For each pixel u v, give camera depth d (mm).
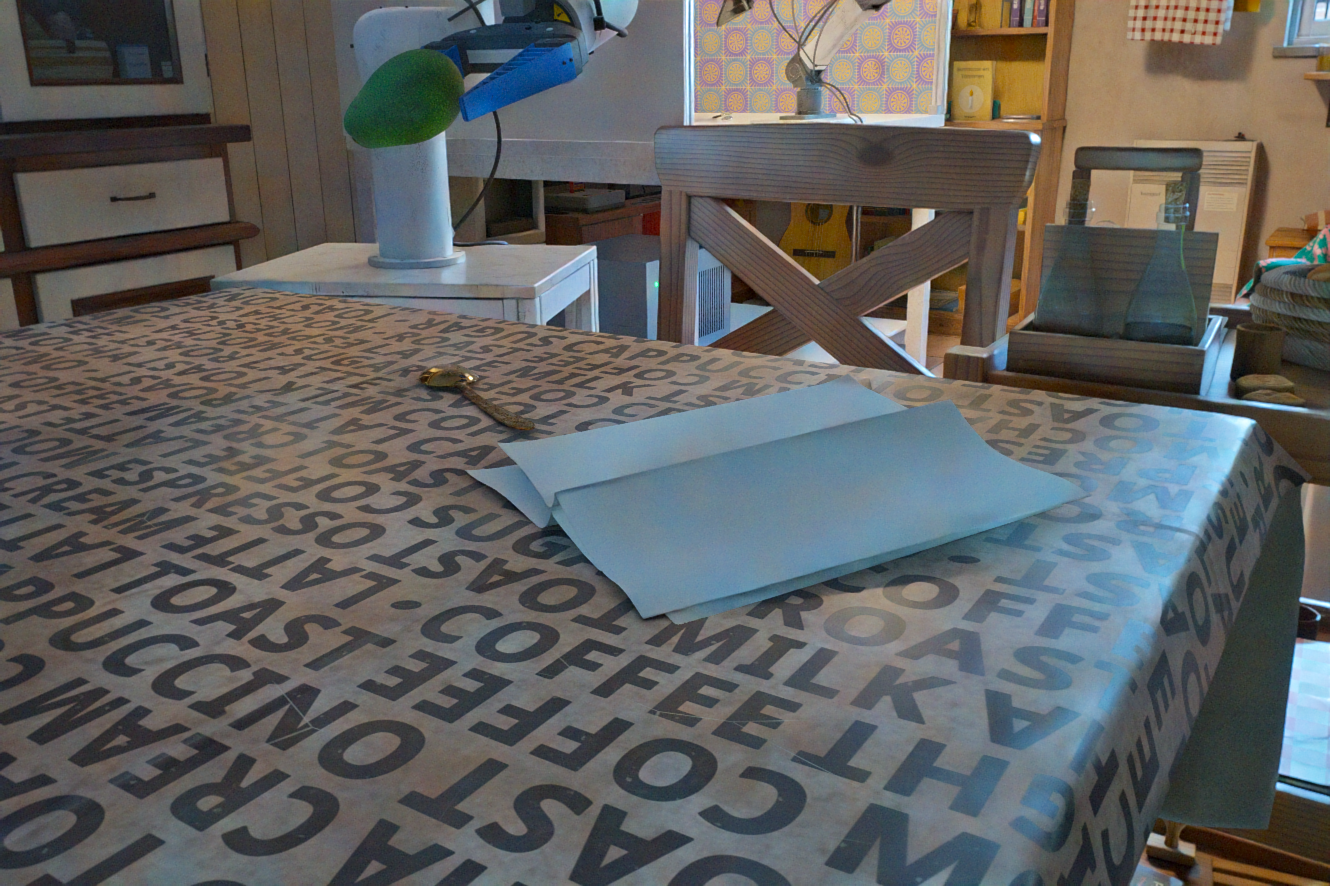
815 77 2819
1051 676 405
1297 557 735
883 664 418
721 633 444
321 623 457
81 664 428
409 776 356
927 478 568
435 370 809
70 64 2288
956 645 431
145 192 2328
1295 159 3883
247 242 3091
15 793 351
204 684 413
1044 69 4230
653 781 352
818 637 439
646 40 2135
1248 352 936
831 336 1334
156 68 2512
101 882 311
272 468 641
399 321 1016
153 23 2477
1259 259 4022
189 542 540
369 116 861
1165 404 843
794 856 316
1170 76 4025
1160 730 421
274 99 3093
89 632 453
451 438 689
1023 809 332
